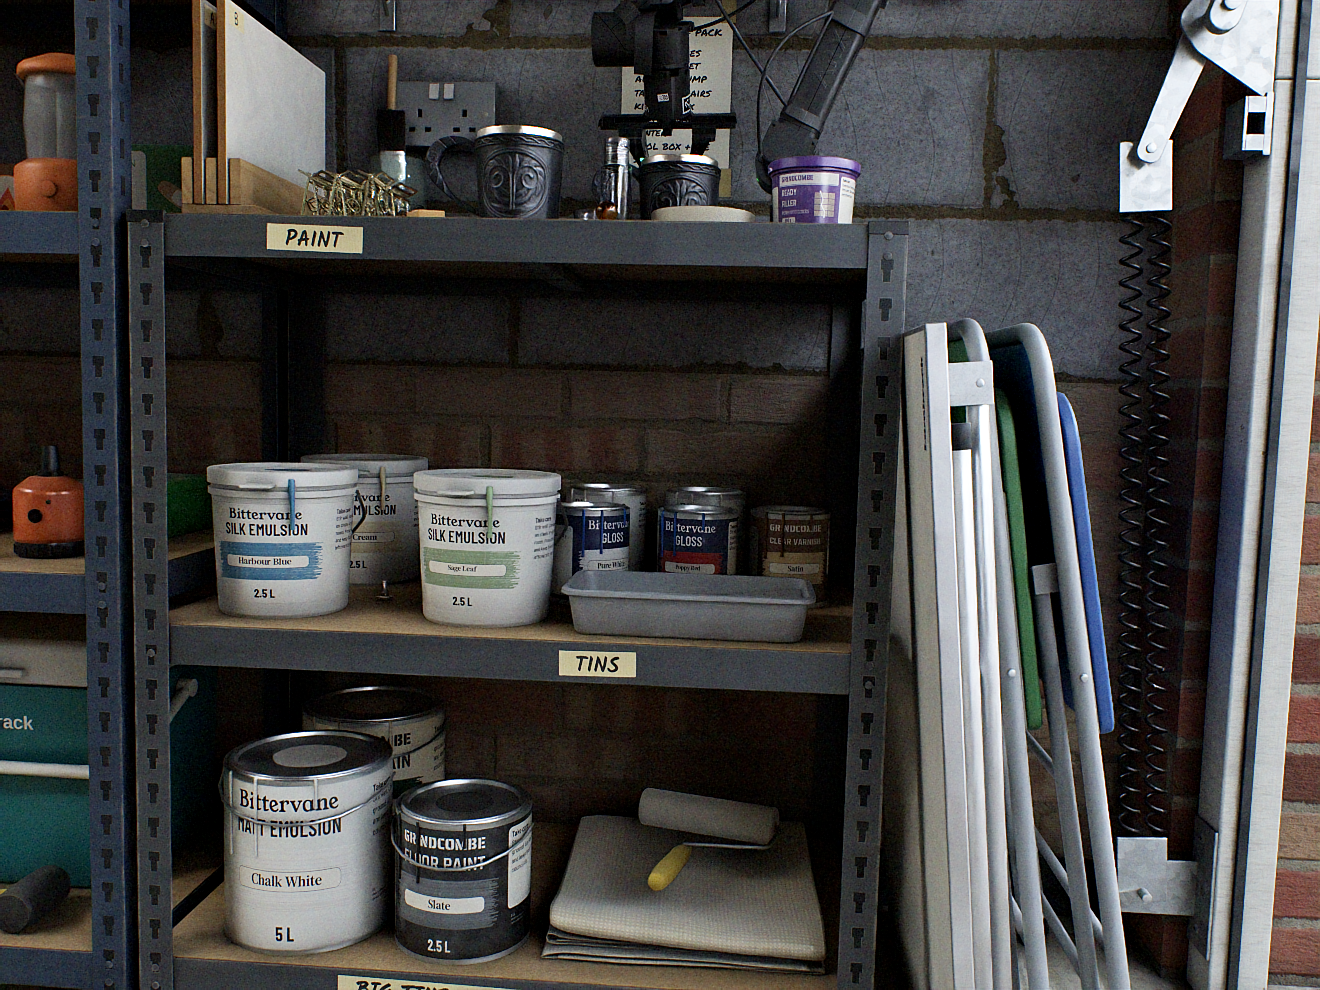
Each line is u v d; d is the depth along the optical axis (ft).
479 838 4.044
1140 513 5.131
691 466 5.265
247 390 5.392
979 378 3.404
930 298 5.117
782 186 3.976
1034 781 5.275
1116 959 3.808
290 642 3.935
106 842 4.044
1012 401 4.054
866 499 3.735
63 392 5.461
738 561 4.942
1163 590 4.505
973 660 3.406
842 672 3.800
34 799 4.557
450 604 4.031
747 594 4.252
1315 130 4.209
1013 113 5.020
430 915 4.064
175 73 5.284
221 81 3.847
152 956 4.068
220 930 4.278
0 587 3.998
